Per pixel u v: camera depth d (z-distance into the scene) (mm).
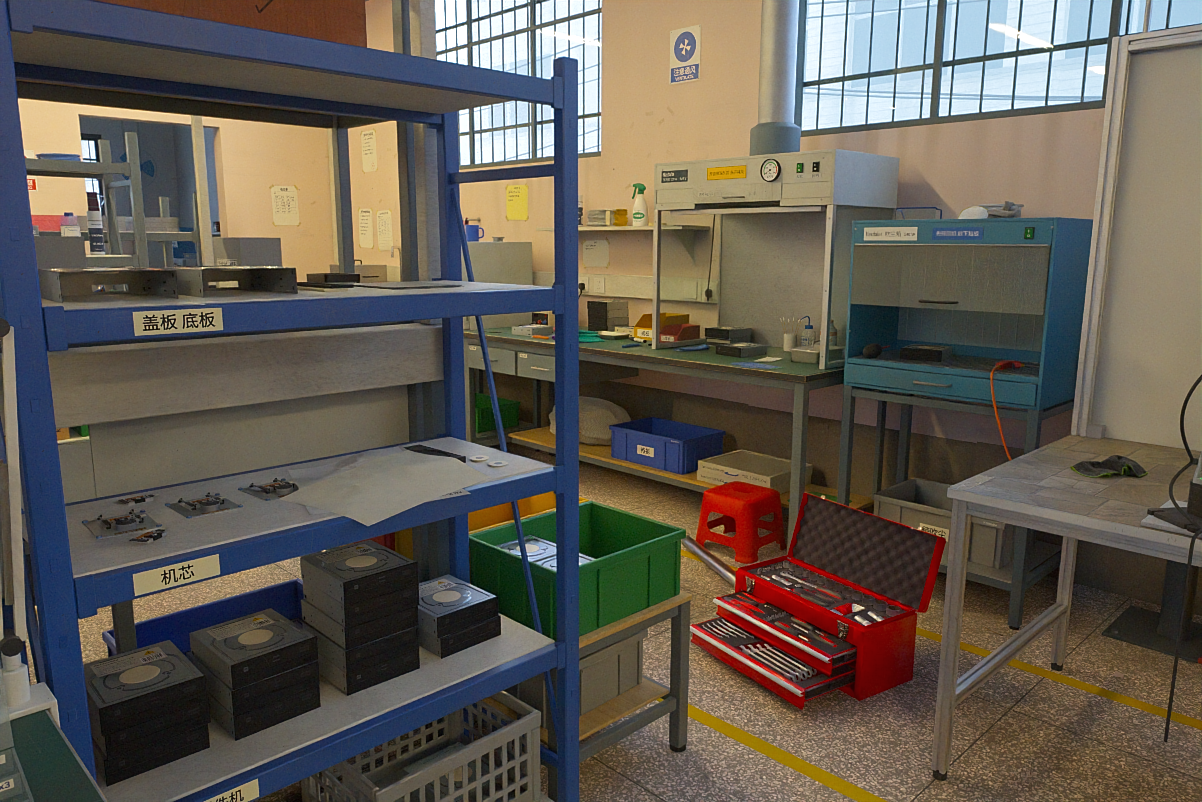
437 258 1897
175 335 1131
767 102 3585
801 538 2994
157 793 1248
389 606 1548
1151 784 2093
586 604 1925
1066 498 1904
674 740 2219
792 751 2224
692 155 4391
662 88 4475
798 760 2183
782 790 2065
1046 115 3198
